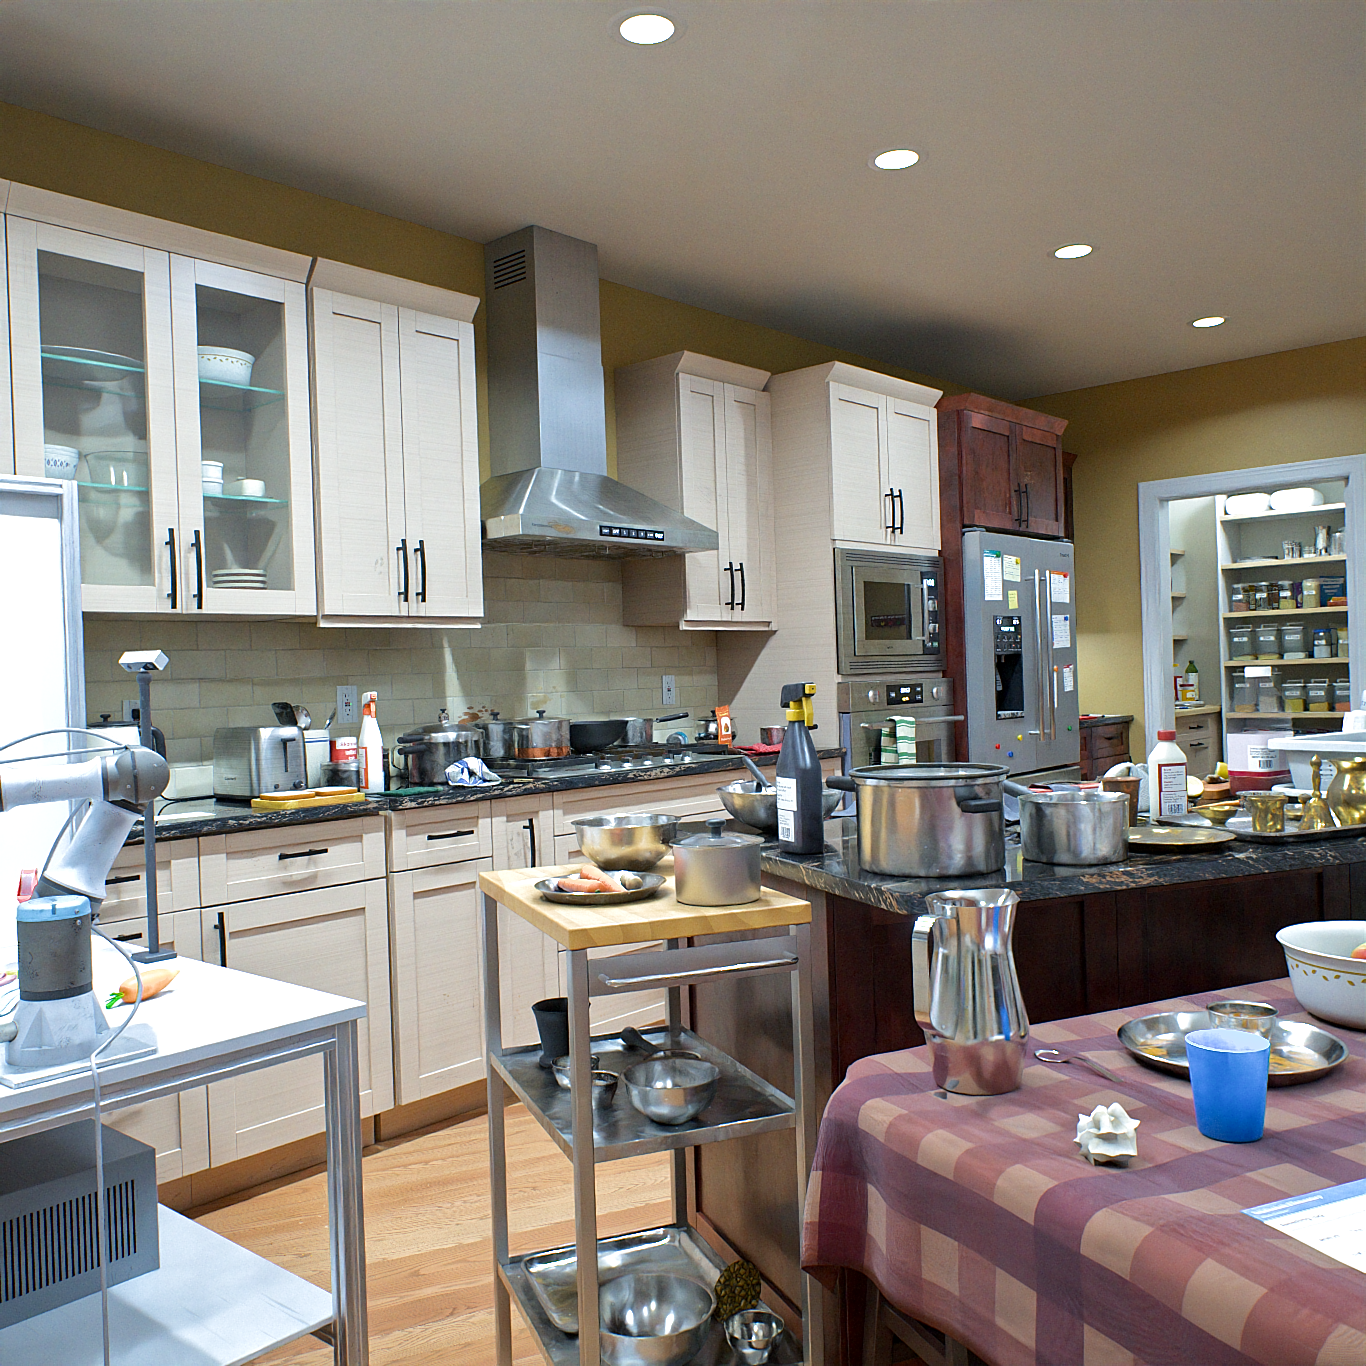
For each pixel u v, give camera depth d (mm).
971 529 5266
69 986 1674
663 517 4283
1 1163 2078
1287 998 1656
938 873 1727
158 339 3106
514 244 4190
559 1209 2862
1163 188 3999
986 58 3104
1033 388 6840
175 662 3456
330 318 3469
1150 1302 950
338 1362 1942
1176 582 8358
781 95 3267
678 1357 1766
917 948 1299
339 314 3501
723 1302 1921
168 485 3118
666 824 2106
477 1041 3459
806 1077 1791
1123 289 5072
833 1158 1332
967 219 4219
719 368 4683
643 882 1966
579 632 4589
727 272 4692
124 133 3361
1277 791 2468
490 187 3811
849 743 4751
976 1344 1148
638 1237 2219
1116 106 3397
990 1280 1125
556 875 2116
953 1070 1331
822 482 4782
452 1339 2311
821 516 4790
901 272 4760
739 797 2218
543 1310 2006
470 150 3541
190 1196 2933
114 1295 2038
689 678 5031
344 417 3506
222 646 3559
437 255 4152
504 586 4330
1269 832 1984
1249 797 2025
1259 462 6277
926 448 5278
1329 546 7597
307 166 3613
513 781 3639
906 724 4856
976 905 1413
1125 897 2068
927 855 1729
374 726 3398
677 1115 1780
